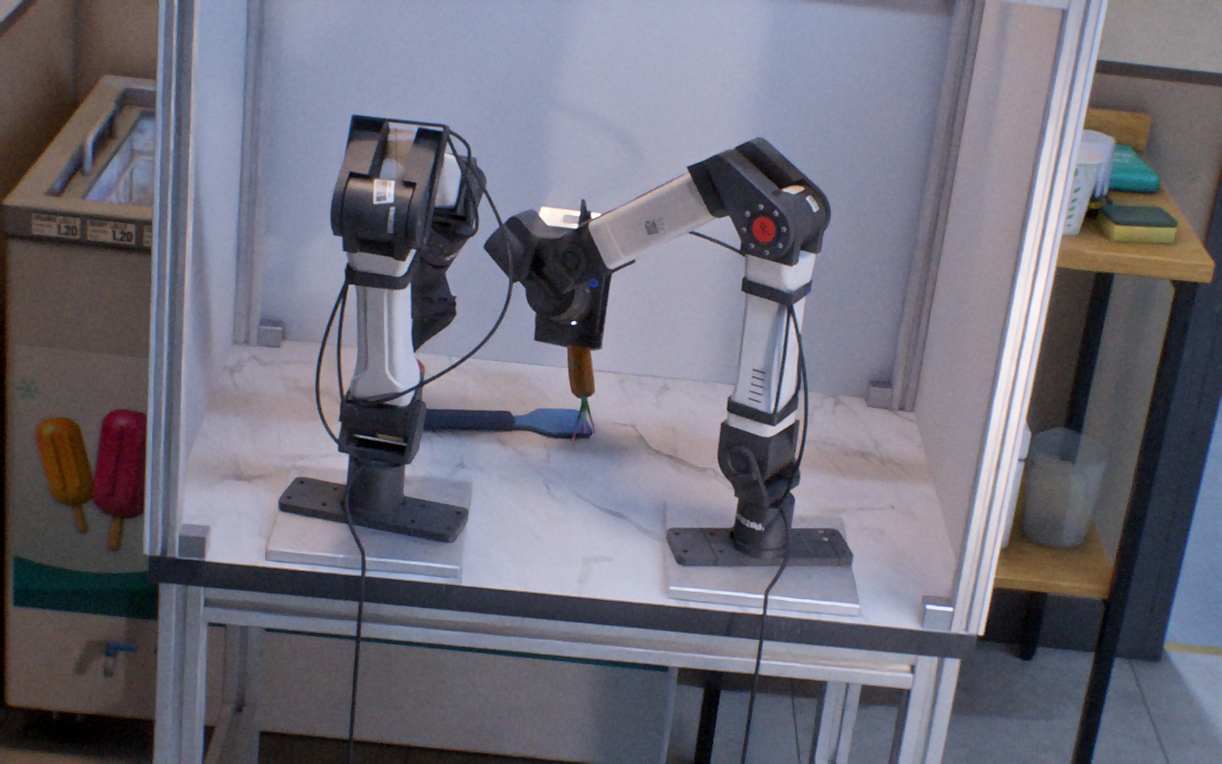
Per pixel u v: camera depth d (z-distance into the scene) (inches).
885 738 141.72
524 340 115.18
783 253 91.49
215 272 104.98
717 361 115.62
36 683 128.21
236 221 110.59
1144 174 131.46
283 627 95.22
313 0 108.24
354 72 109.64
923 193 111.79
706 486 104.94
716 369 115.80
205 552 93.45
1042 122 86.82
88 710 128.87
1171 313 124.02
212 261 103.64
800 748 139.59
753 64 109.44
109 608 126.21
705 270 113.66
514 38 108.95
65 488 123.30
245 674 120.42
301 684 127.98
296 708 128.61
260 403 107.93
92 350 120.08
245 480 100.47
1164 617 153.12
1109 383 146.92
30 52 127.50
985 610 94.39
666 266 113.58
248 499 98.85
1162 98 139.35
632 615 94.52
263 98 108.94
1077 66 85.18
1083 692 149.60
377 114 110.47
